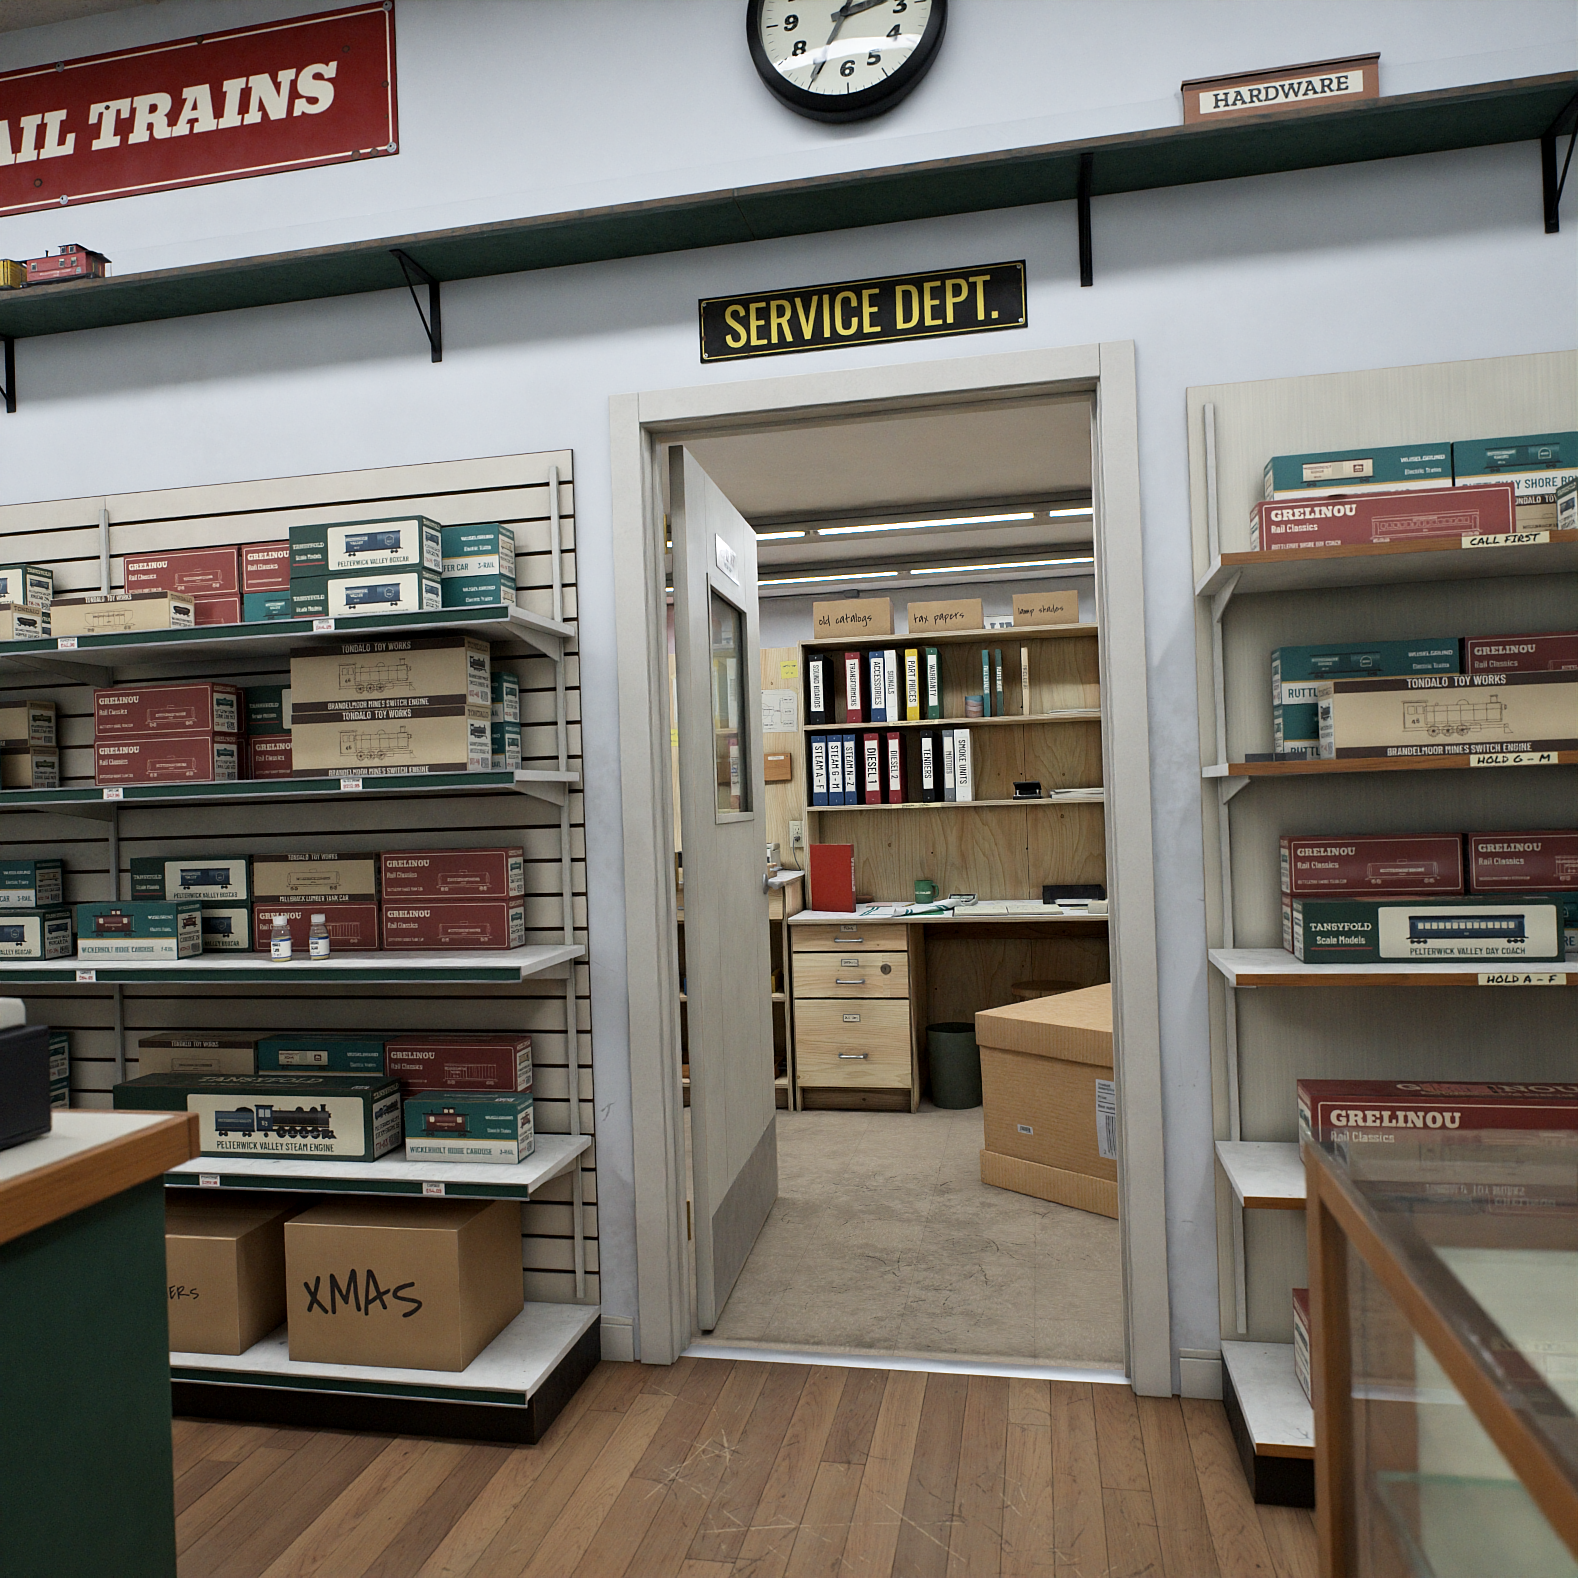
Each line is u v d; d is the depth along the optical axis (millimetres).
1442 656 2221
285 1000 2827
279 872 2709
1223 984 2399
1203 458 2406
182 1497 2181
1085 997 4013
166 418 2907
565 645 2683
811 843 5137
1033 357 2470
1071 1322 2777
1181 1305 2429
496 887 2604
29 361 2986
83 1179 1104
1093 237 2462
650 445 2700
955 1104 4679
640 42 2660
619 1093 2673
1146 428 2442
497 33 2730
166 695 2627
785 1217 3540
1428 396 2321
